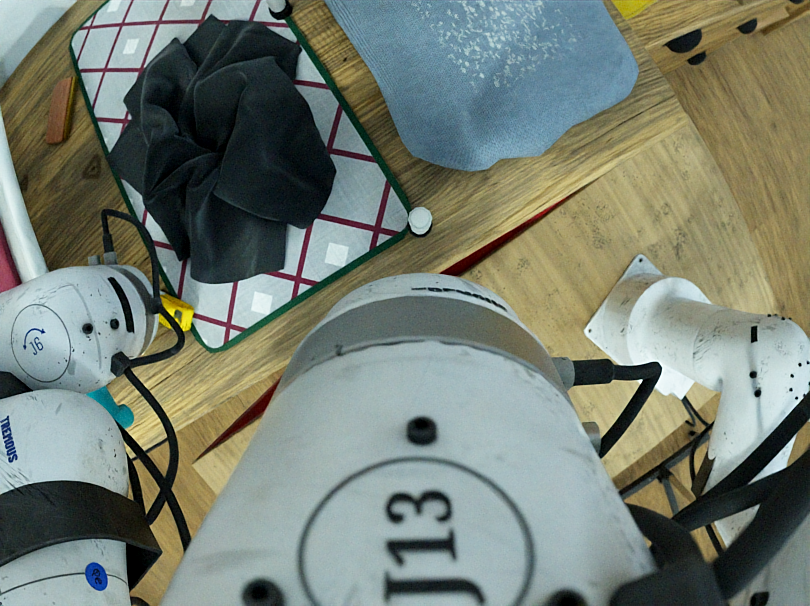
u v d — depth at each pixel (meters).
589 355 0.506
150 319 0.264
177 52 0.332
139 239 0.378
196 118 0.335
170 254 0.375
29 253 0.266
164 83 0.332
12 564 0.082
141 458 0.178
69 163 0.370
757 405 0.237
